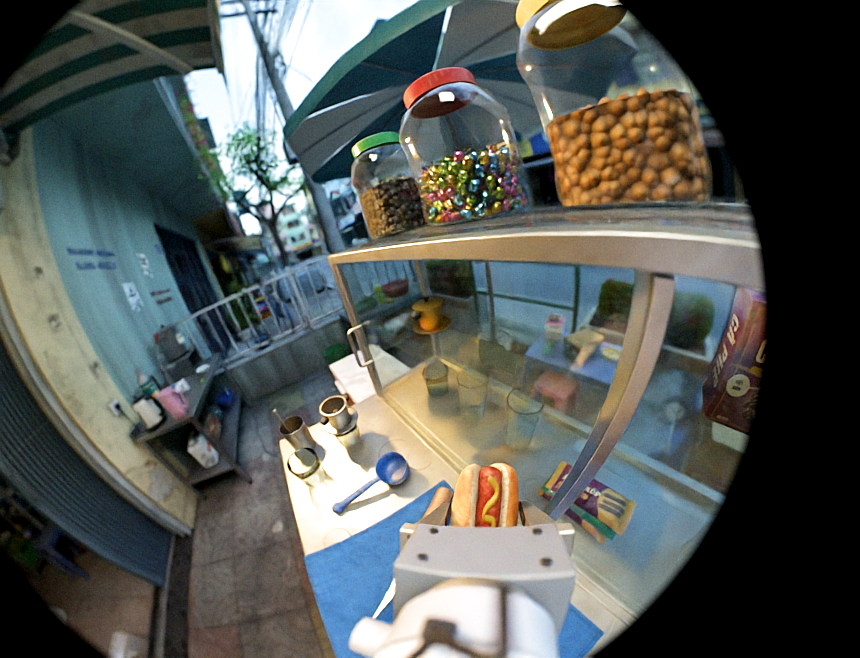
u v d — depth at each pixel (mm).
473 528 96
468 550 77
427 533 102
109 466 701
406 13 268
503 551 67
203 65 600
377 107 1081
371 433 559
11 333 380
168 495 974
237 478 1394
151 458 1033
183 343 1781
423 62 658
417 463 429
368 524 329
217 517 1067
